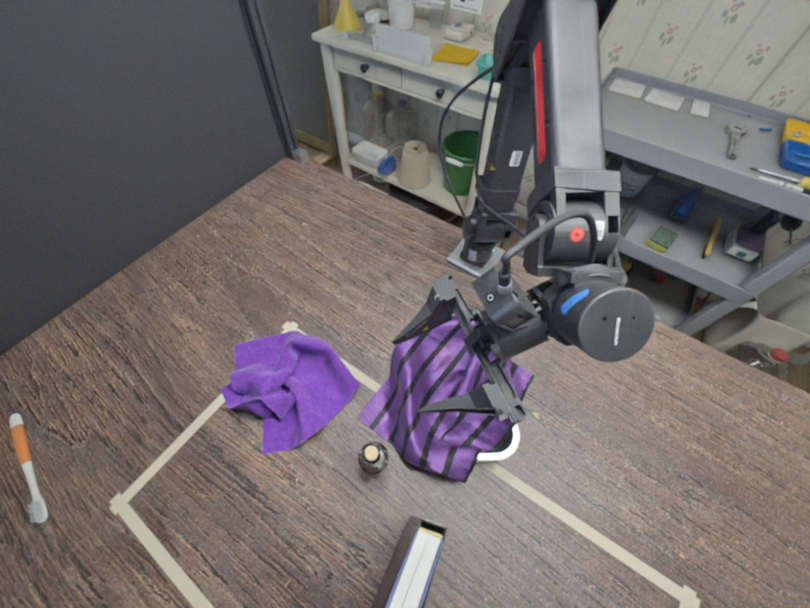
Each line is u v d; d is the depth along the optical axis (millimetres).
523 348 327
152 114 588
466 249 649
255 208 776
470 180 1614
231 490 457
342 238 722
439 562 413
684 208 1170
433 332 557
